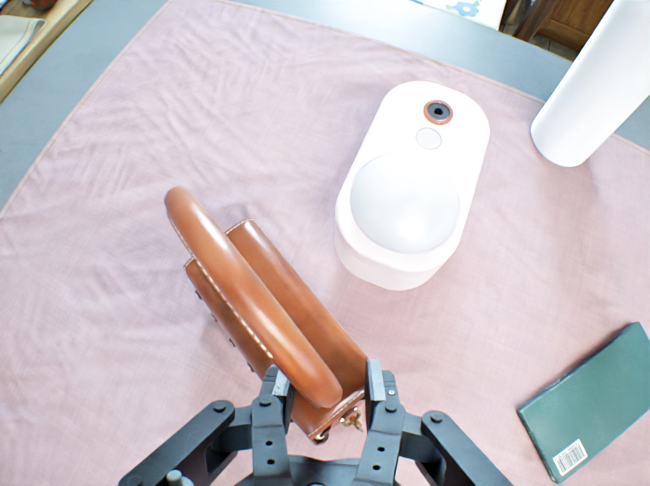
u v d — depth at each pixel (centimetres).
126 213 38.2
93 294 35.3
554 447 28.6
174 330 34.1
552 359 32.3
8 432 30.6
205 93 43.4
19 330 34.1
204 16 48.3
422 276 28.9
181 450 12.8
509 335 33.2
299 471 12.3
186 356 33.2
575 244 36.1
